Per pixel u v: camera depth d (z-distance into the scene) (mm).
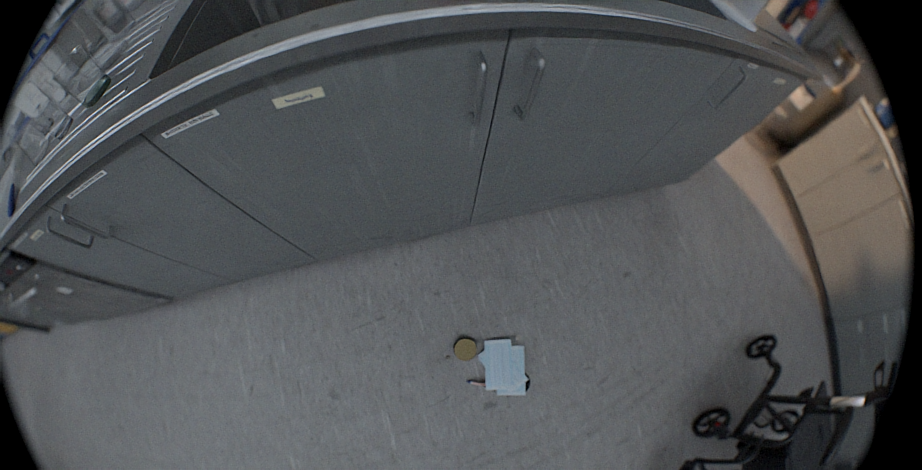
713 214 1207
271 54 254
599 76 442
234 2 449
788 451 440
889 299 488
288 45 254
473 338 1031
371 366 995
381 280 1088
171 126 303
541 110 513
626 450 898
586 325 1047
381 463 890
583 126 590
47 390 777
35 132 264
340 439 911
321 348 1008
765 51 328
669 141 729
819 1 475
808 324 1022
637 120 598
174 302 1034
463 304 1067
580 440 918
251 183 494
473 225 1047
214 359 973
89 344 929
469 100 453
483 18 282
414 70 369
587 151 705
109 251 491
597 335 1035
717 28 306
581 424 936
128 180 344
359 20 256
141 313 1008
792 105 1071
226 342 997
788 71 410
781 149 1414
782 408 891
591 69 424
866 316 658
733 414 911
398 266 1105
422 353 1013
